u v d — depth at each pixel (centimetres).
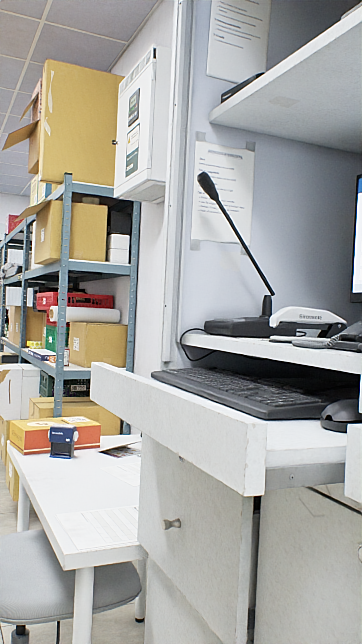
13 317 500.0
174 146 113.8
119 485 157.3
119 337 327.4
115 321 350.0
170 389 75.6
